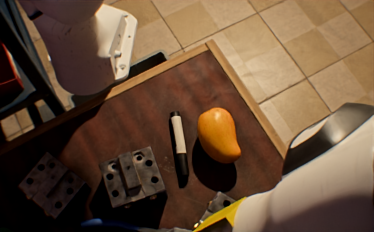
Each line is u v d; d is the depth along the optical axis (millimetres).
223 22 1640
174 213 859
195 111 940
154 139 919
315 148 338
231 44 1602
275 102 1509
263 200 335
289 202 299
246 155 899
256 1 1673
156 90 962
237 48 1595
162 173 891
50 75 1579
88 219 858
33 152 916
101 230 849
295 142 374
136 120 937
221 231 345
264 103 1509
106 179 835
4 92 1181
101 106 952
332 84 1528
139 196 823
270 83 1537
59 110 1326
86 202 872
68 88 955
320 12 1647
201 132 868
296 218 289
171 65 983
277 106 1503
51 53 862
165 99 953
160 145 914
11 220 860
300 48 1588
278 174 882
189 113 939
